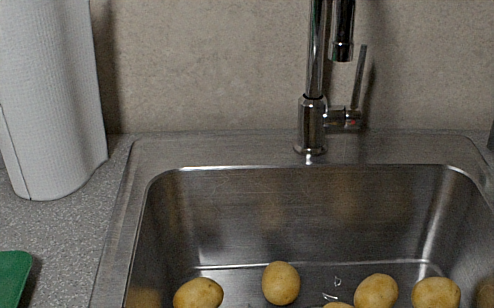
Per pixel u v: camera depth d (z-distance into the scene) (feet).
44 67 1.866
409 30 2.480
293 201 2.611
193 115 2.652
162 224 2.492
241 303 2.627
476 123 2.881
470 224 2.555
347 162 2.534
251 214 2.627
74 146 2.160
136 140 2.578
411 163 2.568
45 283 1.850
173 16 2.298
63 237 2.038
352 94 2.434
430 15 2.438
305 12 2.367
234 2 2.294
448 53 2.582
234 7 2.310
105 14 2.242
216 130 2.712
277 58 2.505
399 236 2.830
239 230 2.677
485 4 2.422
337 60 1.673
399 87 2.685
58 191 2.198
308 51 2.257
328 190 2.596
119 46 2.354
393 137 2.746
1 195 2.224
